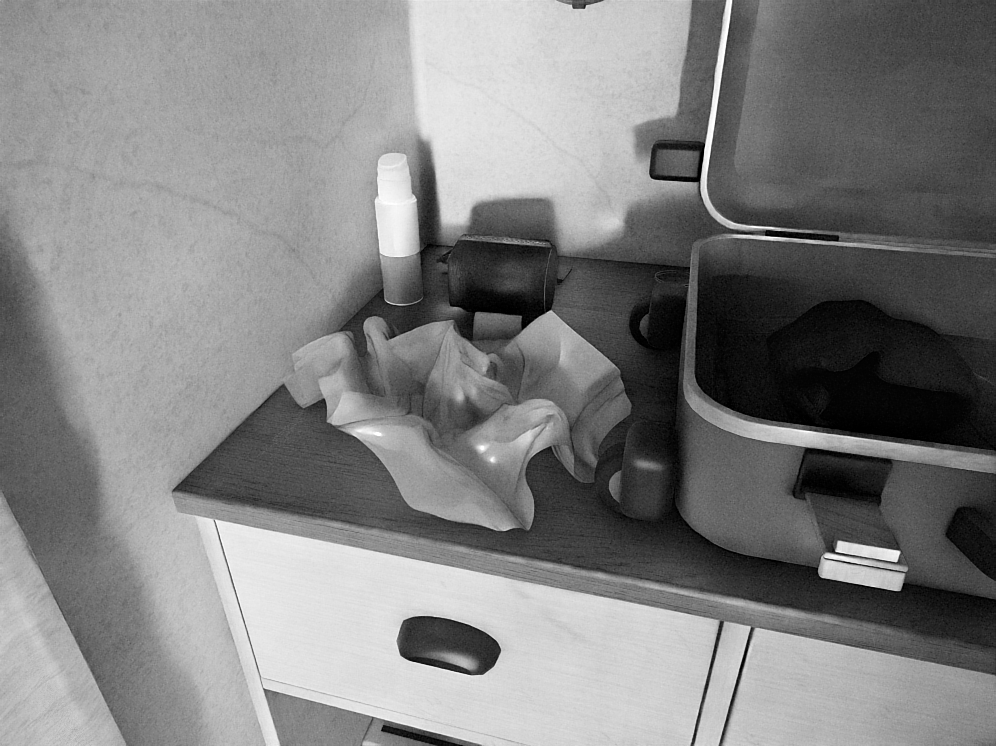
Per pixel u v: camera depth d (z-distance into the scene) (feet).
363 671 2.062
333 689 2.155
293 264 2.256
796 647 1.560
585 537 1.636
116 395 1.583
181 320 1.765
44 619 1.387
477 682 1.941
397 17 2.790
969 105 2.231
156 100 1.589
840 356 1.505
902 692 1.545
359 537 1.682
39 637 1.384
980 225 2.299
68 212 1.397
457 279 2.526
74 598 1.538
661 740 1.856
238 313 1.998
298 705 2.549
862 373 1.591
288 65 2.086
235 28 1.827
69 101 1.367
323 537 1.717
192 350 1.821
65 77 1.351
